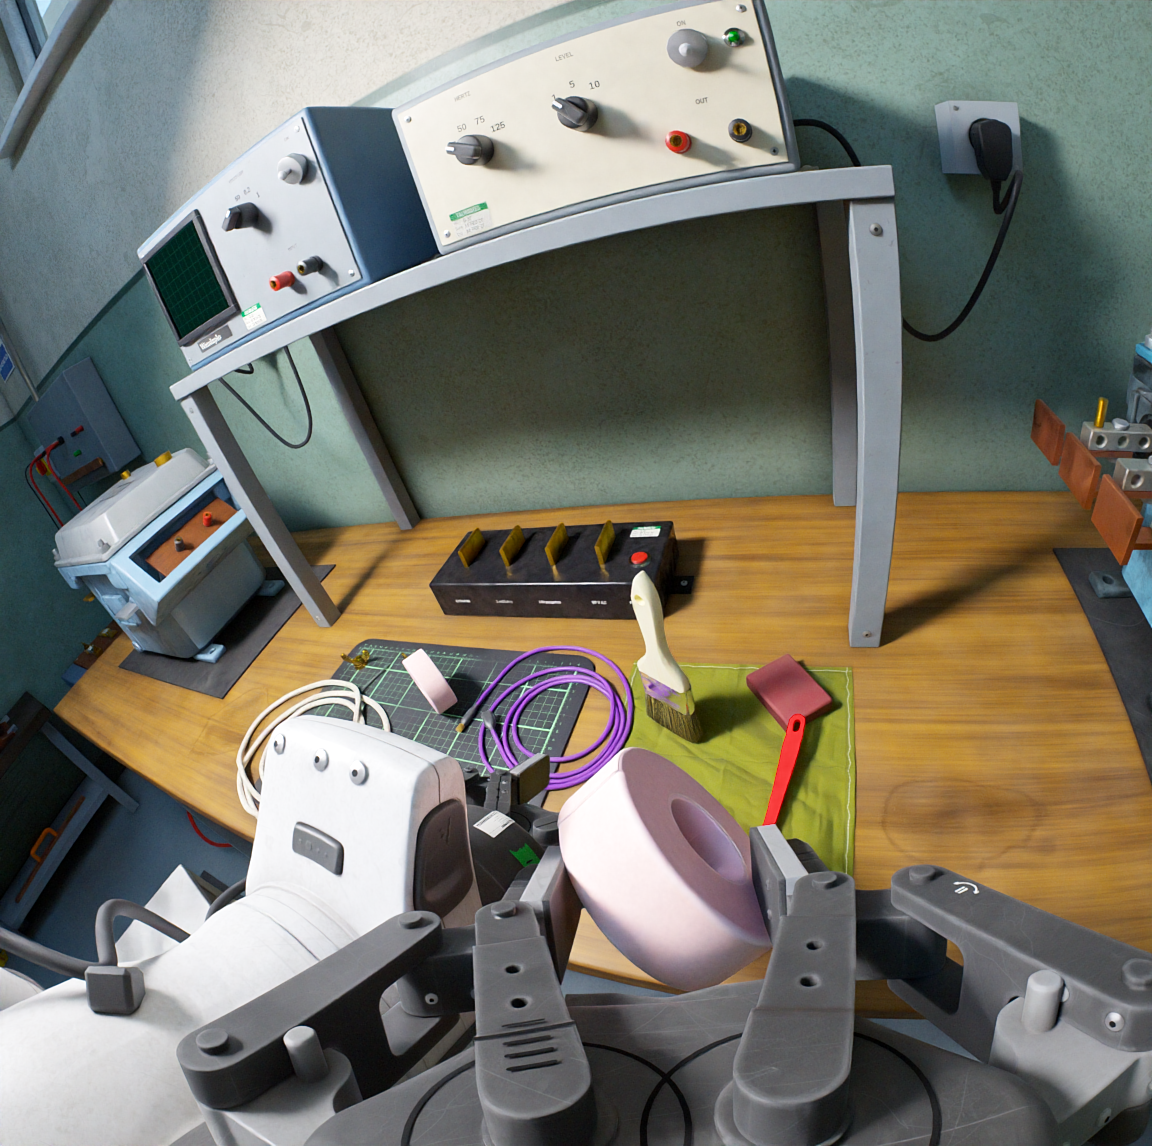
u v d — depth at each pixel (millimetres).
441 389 782
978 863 294
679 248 554
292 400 882
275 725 618
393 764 125
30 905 1093
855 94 377
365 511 1014
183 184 631
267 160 337
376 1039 69
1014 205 304
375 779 124
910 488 648
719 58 234
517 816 243
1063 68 262
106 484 1325
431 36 439
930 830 328
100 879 1295
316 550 1003
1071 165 324
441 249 376
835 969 55
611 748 470
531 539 694
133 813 1524
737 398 655
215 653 776
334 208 359
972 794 335
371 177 382
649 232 552
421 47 450
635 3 375
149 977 81
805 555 608
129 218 692
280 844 133
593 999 67
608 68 256
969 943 59
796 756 397
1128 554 235
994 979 52
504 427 795
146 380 965
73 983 71
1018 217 389
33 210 710
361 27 437
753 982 65
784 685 456
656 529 634
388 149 395
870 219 260
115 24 424
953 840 315
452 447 849
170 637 747
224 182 357
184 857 1328
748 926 107
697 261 558
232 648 797
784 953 62
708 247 543
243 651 779
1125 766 288
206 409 562
